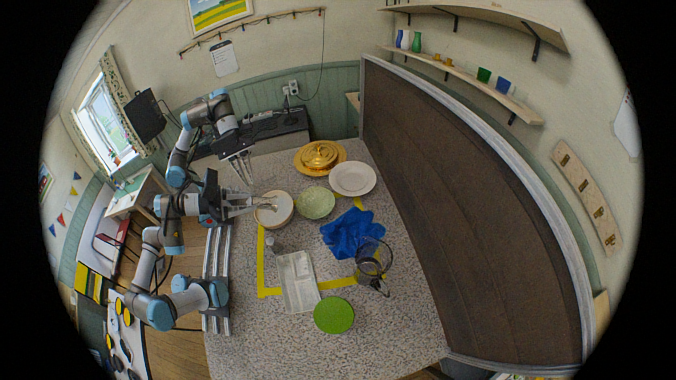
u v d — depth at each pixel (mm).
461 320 322
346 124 1770
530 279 143
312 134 1763
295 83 1234
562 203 273
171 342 587
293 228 732
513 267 190
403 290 538
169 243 265
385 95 644
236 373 287
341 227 719
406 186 644
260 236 705
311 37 1037
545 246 126
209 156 1125
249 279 573
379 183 881
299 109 1413
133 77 555
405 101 511
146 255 224
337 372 343
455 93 780
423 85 369
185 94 998
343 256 628
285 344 411
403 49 907
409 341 403
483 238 282
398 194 734
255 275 586
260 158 1059
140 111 639
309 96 1440
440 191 434
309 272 596
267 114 1335
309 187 882
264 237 702
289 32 961
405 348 386
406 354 369
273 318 476
